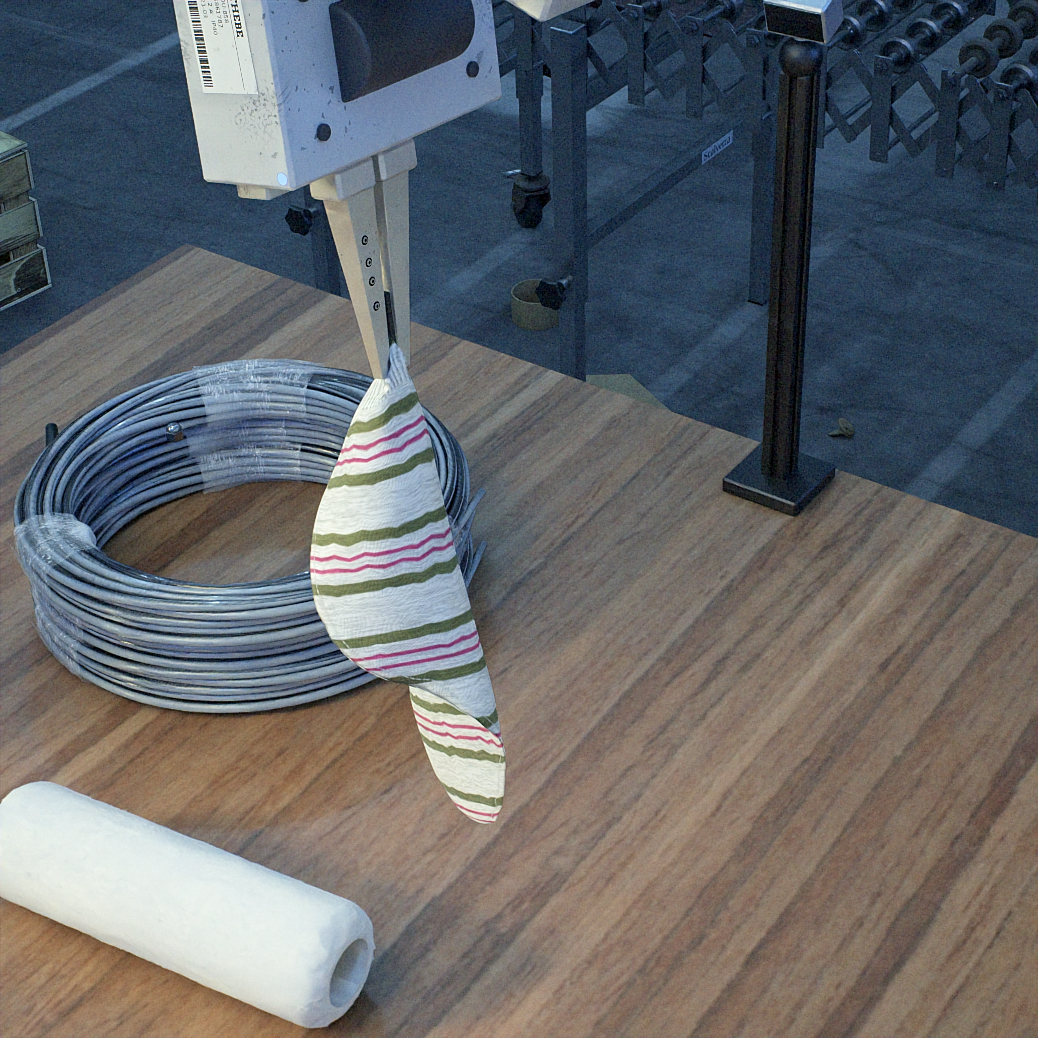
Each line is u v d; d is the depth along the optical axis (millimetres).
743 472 1552
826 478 1550
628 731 1347
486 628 1434
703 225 3798
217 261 1849
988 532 1506
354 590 864
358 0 753
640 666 1398
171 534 1529
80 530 1455
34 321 3588
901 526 1514
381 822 1287
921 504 1535
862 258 3688
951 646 1406
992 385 3353
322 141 755
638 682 1385
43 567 1350
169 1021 1166
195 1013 1170
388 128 783
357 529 856
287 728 1357
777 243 1440
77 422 1481
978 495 3117
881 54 2642
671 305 3577
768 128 3380
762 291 3552
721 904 1226
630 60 2819
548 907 1227
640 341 3487
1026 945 1195
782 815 1283
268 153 747
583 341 3098
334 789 1311
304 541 1518
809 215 1431
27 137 4155
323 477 1564
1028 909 1217
